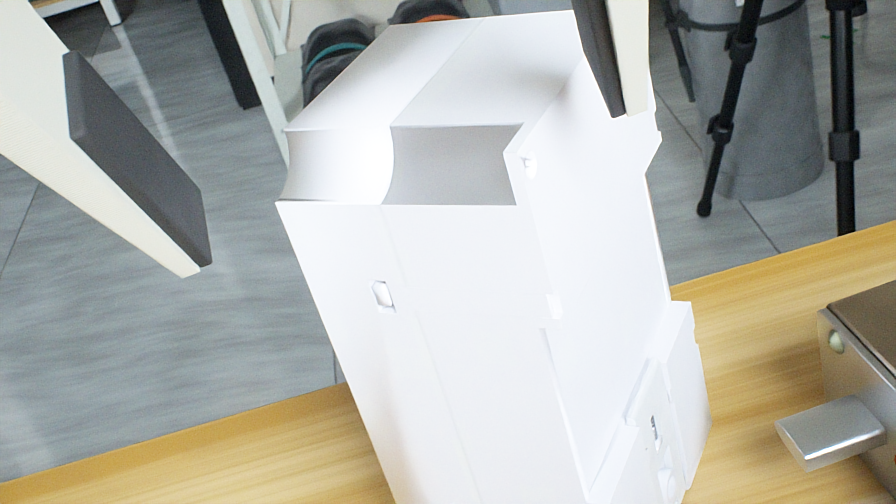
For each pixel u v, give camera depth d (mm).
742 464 219
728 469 219
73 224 2578
